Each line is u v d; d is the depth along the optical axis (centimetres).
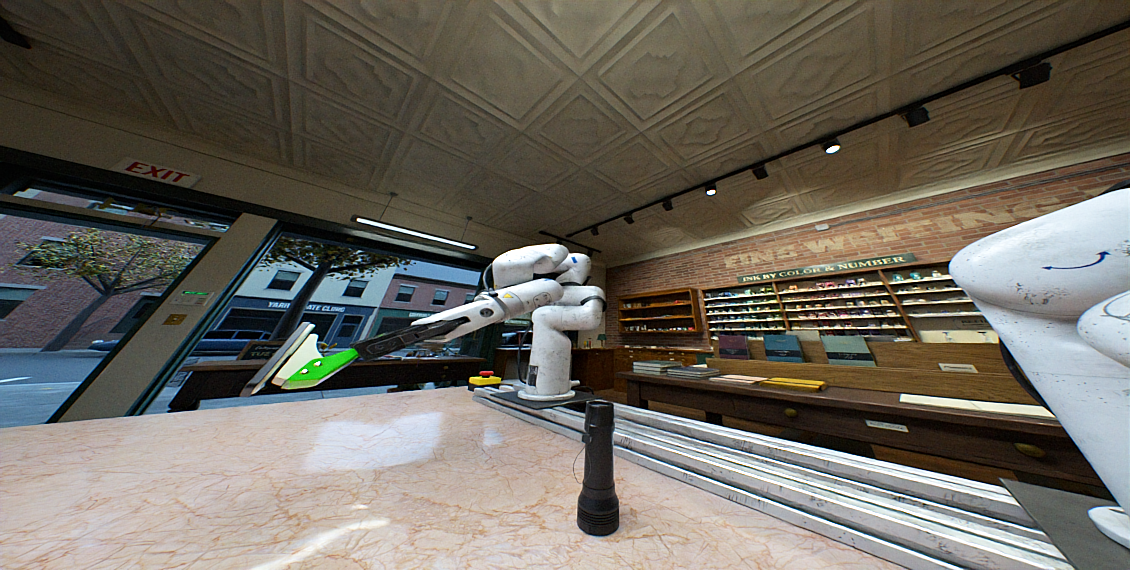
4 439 37.5
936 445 62.4
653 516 23.9
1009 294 18.8
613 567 18.4
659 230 374.5
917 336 220.6
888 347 98.2
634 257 487.4
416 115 189.0
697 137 204.5
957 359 87.0
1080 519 19.7
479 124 196.2
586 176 254.9
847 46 140.4
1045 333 21.4
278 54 150.5
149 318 179.6
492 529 21.8
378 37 141.0
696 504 25.8
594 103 176.7
